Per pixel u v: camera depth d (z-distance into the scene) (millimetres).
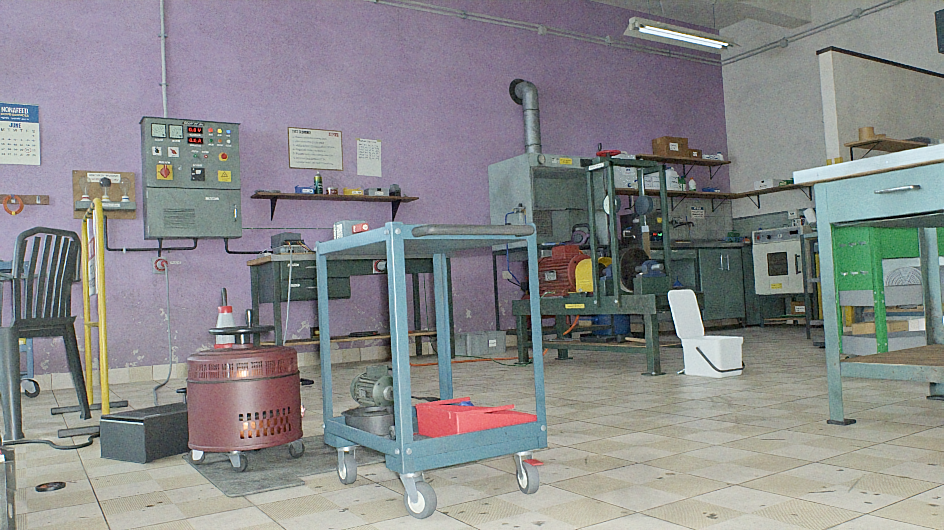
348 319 5720
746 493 1571
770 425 2299
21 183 4602
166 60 5113
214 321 5184
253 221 5373
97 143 4850
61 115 4745
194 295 5122
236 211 5069
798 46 7448
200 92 5225
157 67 5079
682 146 7539
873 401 2625
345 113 5809
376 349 5821
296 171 5568
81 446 2513
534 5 6889
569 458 1999
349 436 1719
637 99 7531
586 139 7129
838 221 2217
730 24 8128
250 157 5389
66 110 4762
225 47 5337
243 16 5421
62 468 2186
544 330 5987
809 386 3086
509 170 6201
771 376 3482
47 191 4677
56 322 3086
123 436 2257
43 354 4611
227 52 5343
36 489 1907
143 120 4874
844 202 2198
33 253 2890
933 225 2468
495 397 3277
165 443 2260
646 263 4012
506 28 6699
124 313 4877
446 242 1665
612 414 2667
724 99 8255
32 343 4175
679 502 1534
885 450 1879
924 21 6387
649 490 1638
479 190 6437
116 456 2278
